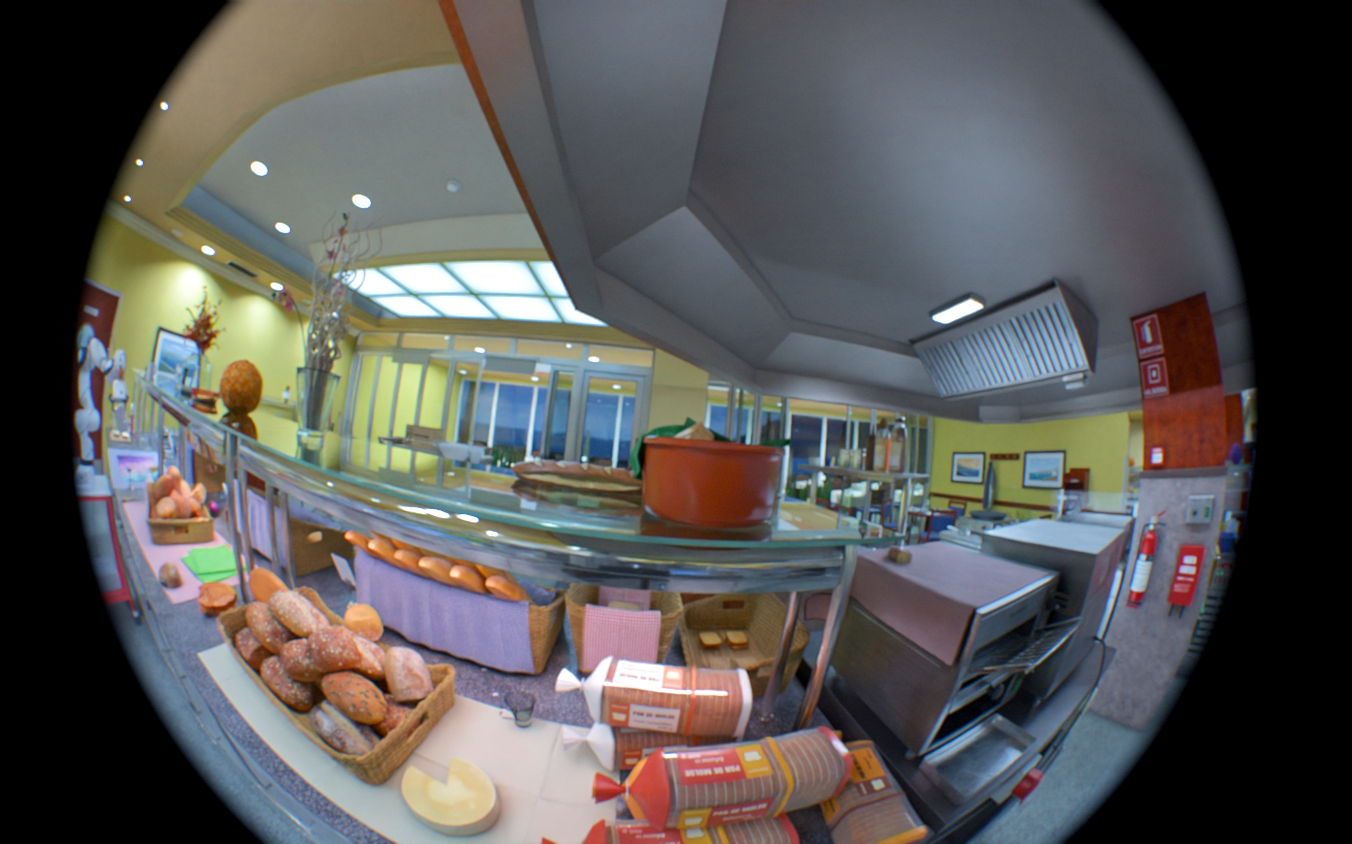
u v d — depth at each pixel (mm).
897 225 963
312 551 716
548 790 315
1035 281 893
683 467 456
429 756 296
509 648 635
